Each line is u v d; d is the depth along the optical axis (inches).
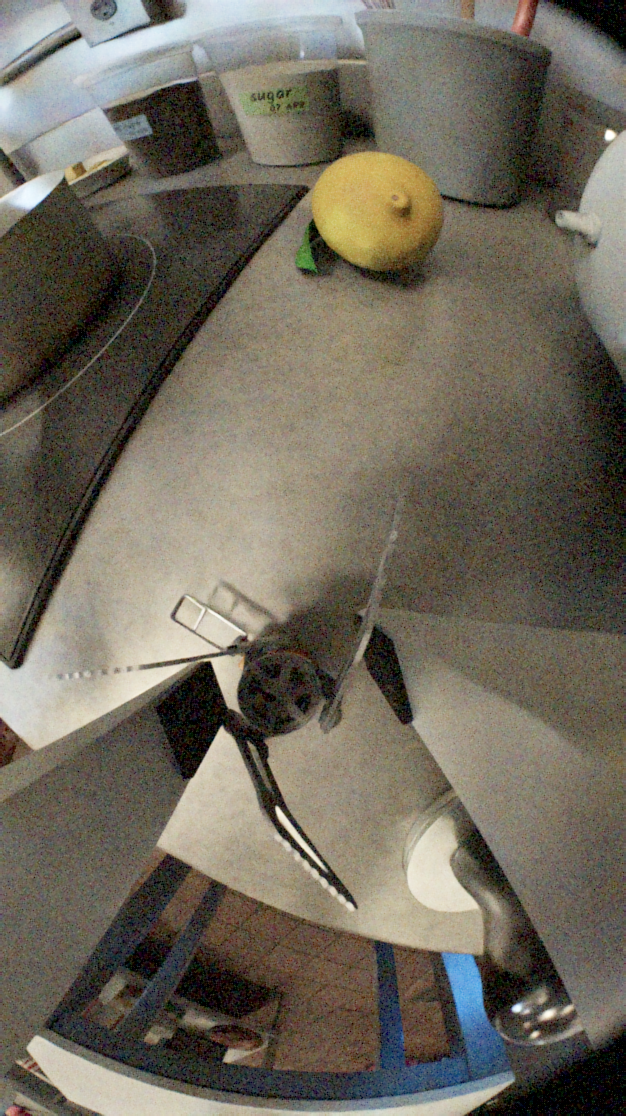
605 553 3.49
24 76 6.10
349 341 5.40
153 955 29.91
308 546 4.81
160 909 12.43
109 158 10.98
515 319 4.65
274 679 2.93
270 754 4.27
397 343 5.16
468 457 4.46
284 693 2.87
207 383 5.89
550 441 4.10
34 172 13.57
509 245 5.01
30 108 8.97
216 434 5.59
